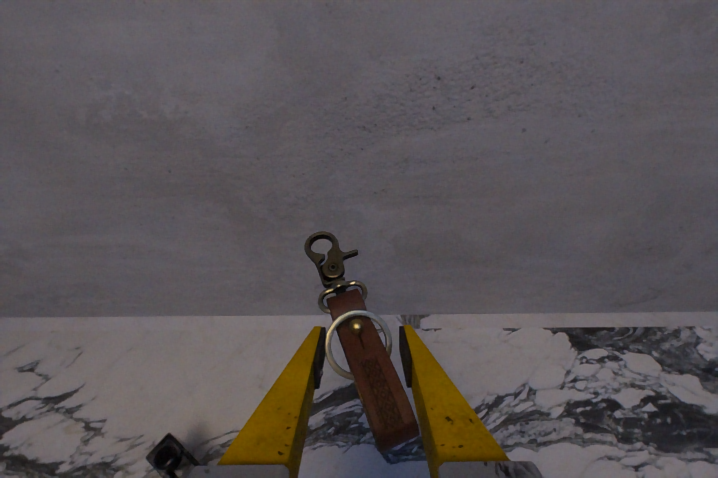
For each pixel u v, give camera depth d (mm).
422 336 518
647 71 278
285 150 332
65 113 307
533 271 462
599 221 396
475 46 265
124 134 321
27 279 483
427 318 537
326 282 205
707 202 375
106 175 355
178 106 301
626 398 458
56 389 485
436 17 252
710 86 286
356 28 257
